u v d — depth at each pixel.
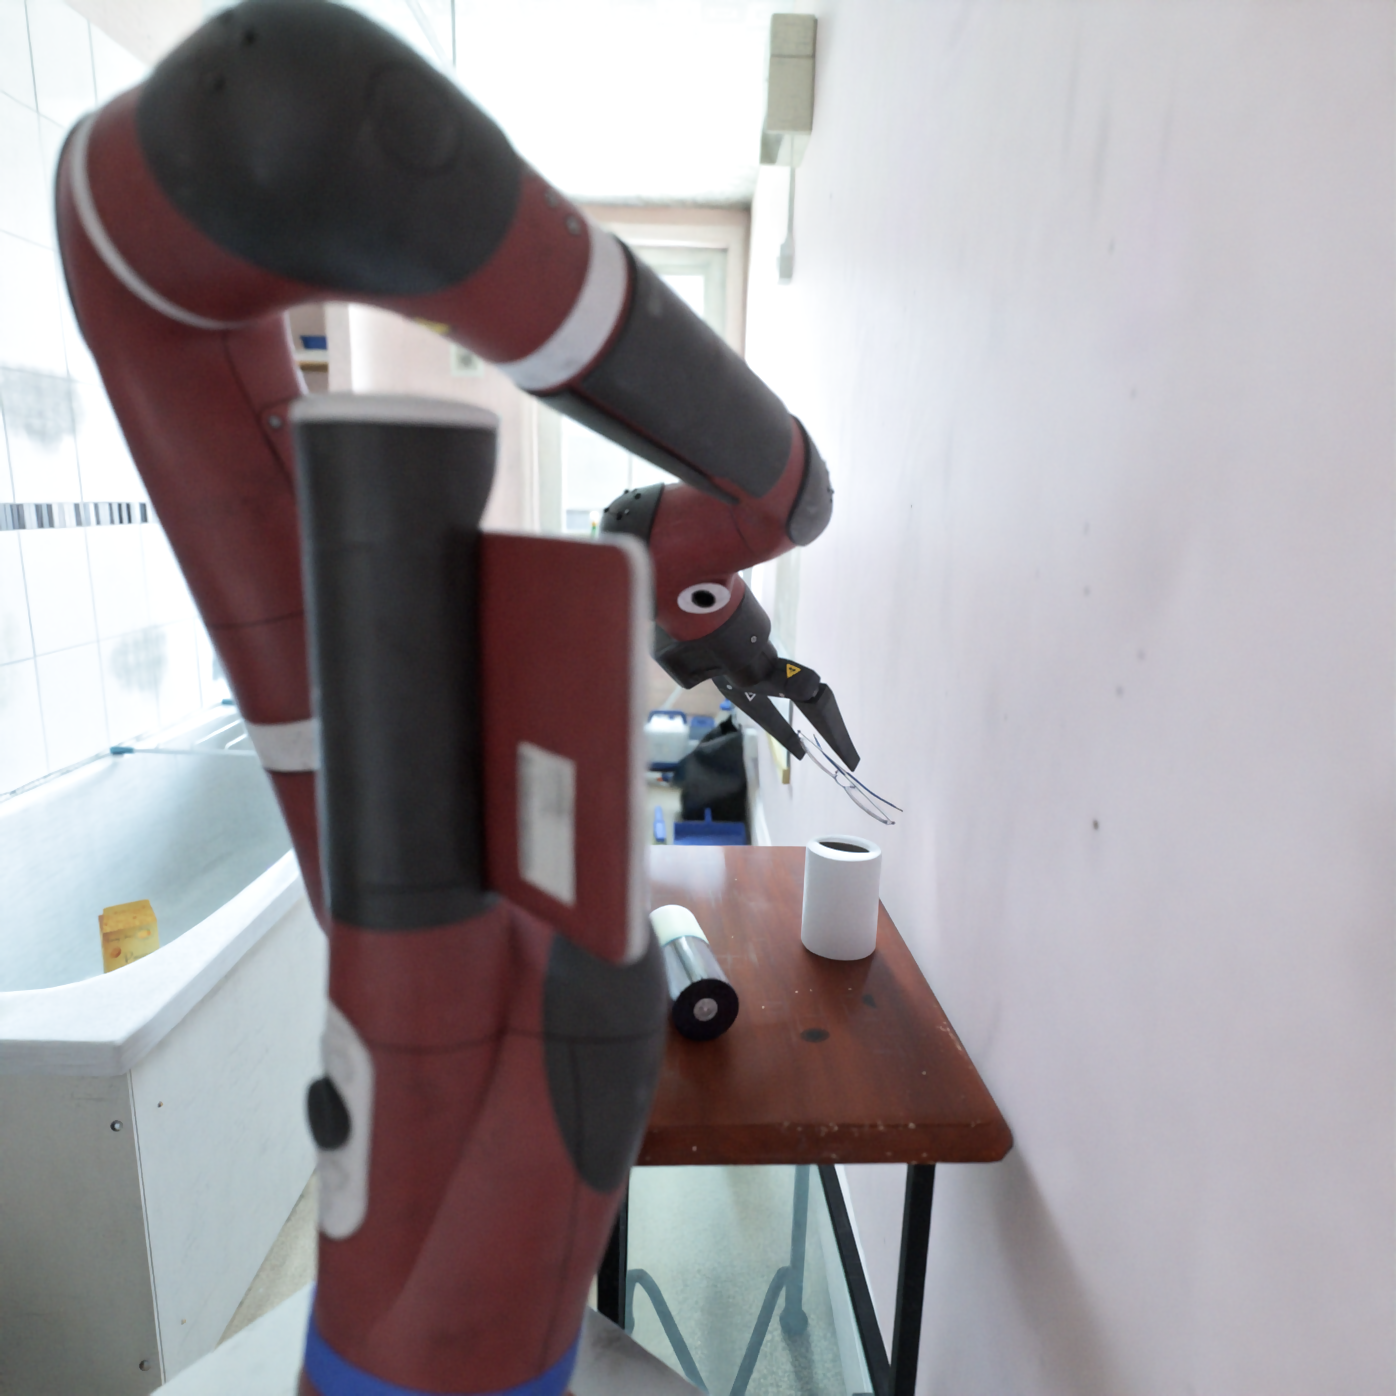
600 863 0.344
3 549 1.778
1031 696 0.688
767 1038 0.777
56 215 0.437
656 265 4.736
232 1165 1.318
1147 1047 0.506
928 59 1.050
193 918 2.202
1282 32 0.411
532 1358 0.419
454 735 0.379
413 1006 0.391
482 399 4.701
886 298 1.247
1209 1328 0.442
